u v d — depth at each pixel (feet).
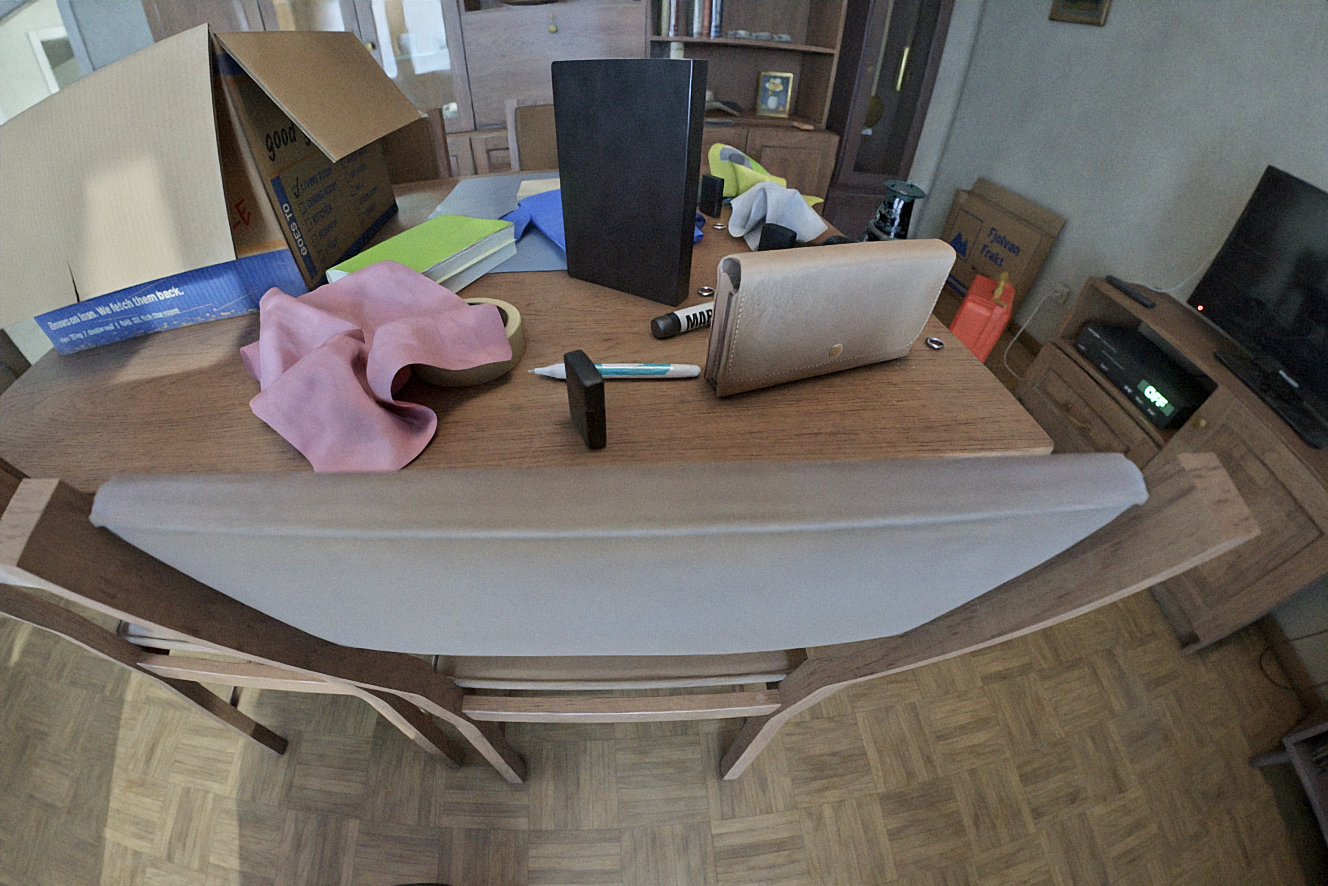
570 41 4.689
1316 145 1.518
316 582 0.439
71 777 2.011
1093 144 3.906
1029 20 4.117
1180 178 2.961
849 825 2.149
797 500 0.366
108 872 1.648
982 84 5.373
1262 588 1.861
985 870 1.835
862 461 0.393
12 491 0.471
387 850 2.087
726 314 0.926
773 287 0.847
